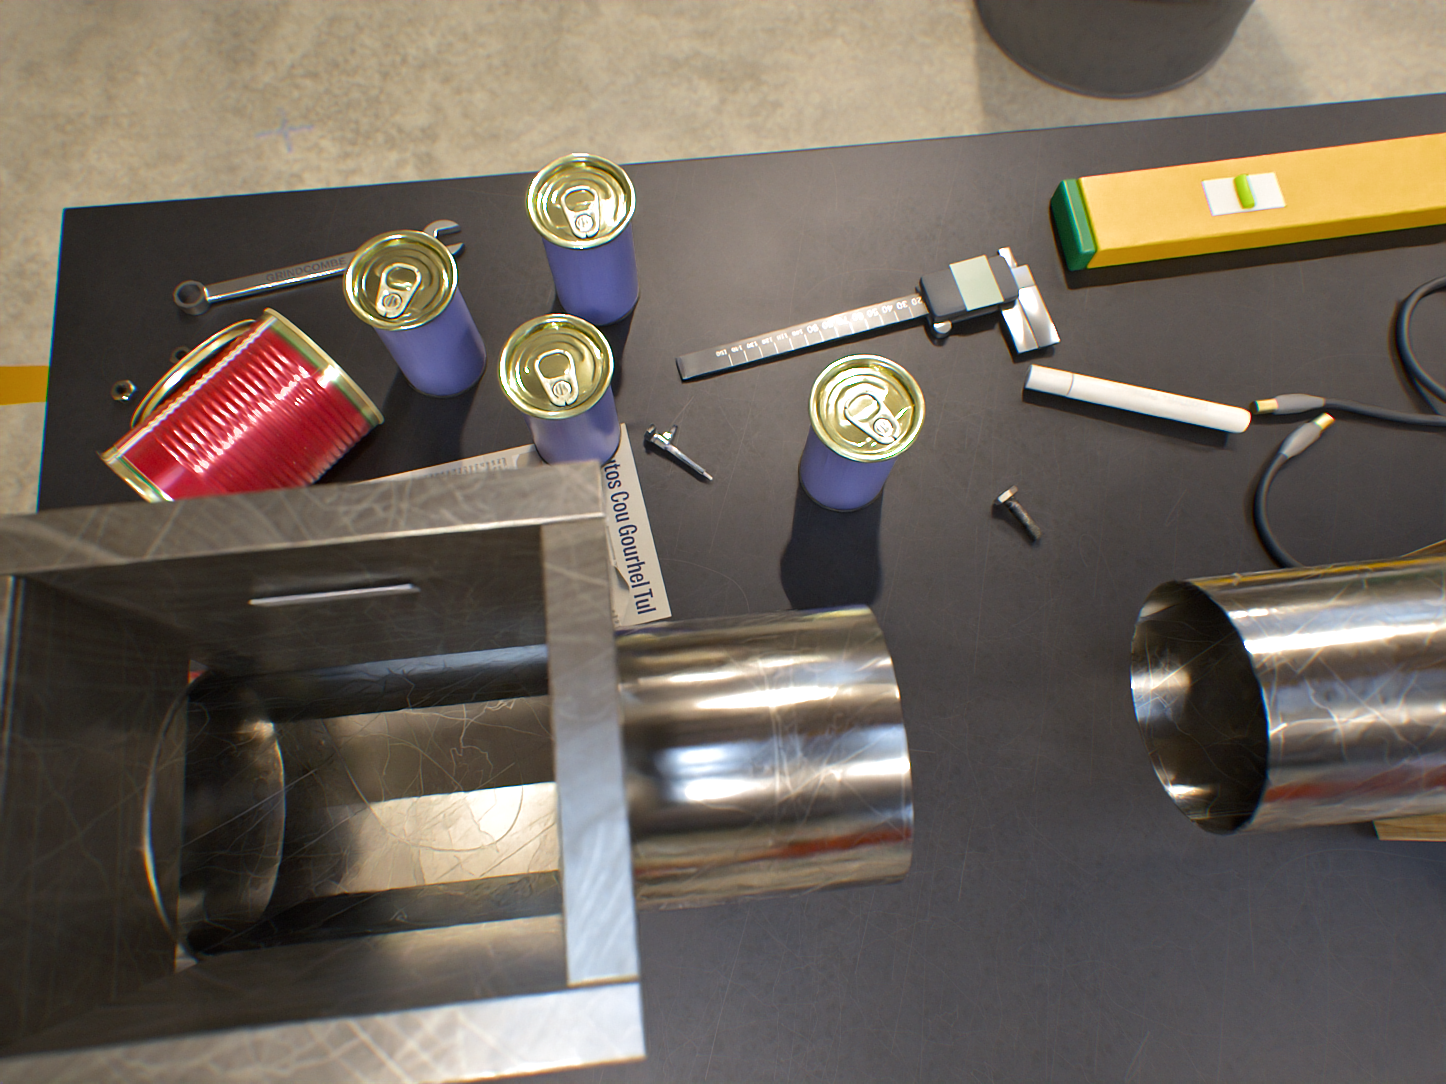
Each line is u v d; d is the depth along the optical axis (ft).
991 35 5.443
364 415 1.779
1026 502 1.914
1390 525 1.909
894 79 5.380
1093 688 1.813
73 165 5.165
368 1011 0.774
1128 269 2.063
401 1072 0.755
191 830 1.352
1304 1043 1.650
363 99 5.304
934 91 5.361
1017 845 1.734
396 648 1.207
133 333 1.995
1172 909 1.707
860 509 1.907
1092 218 2.013
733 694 1.078
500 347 1.996
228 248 2.053
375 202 2.088
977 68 5.406
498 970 0.884
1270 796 1.107
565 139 5.248
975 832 1.739
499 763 1.375
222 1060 0.756
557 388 1.649
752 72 5.383
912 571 1.873
